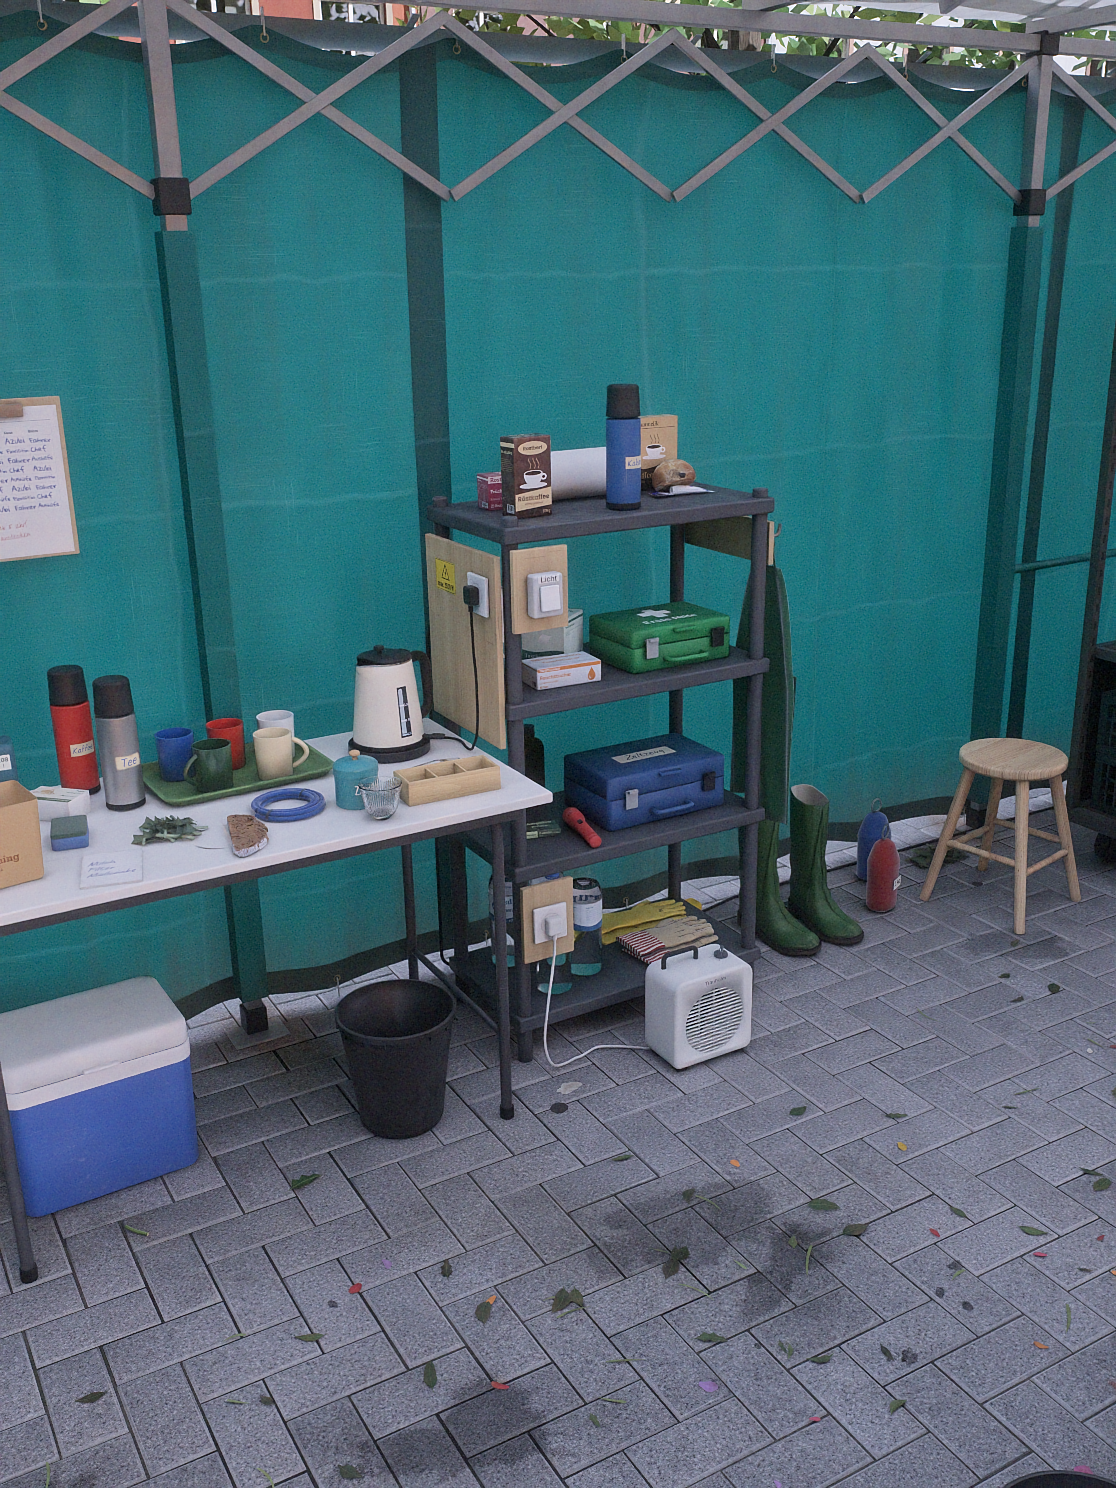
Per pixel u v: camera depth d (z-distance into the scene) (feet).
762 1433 7.278
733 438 12.180
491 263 10.774
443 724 10.874
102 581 9.864
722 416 12.068
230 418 10.102
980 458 13.735
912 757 14.500
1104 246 13.886
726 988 10.769
